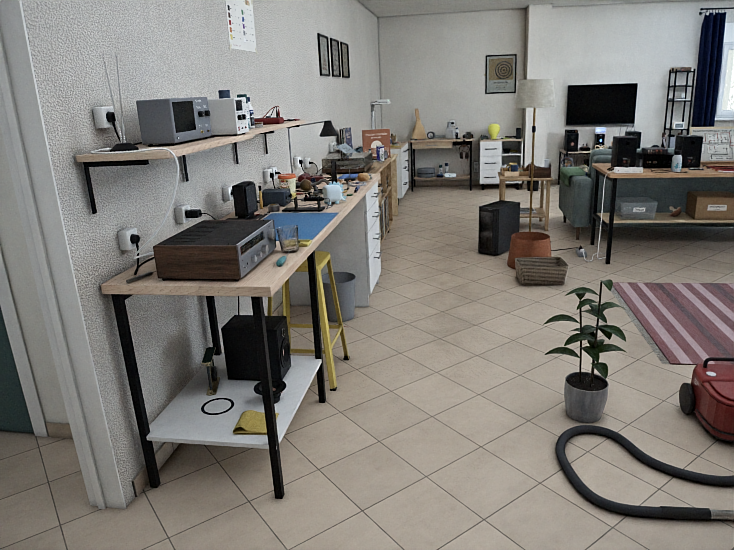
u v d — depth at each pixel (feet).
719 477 6.739
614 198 14.784
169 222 7.935
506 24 26.019
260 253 6.664
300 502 6.891
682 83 25.571
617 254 16.176
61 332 6.145
